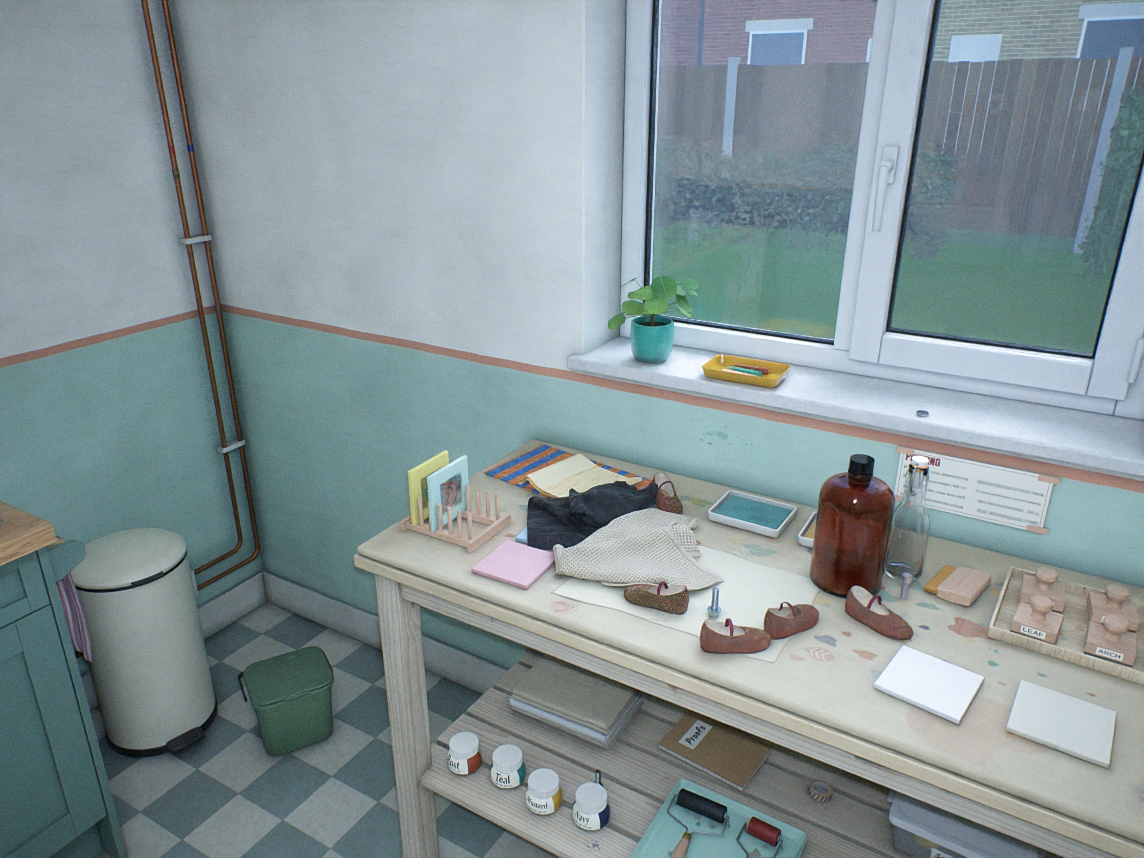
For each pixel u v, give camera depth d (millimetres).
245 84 2289
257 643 2830
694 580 1547
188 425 2649
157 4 2320
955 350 1717
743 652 1359
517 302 2055
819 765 1922
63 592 1952
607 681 2072
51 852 1900
